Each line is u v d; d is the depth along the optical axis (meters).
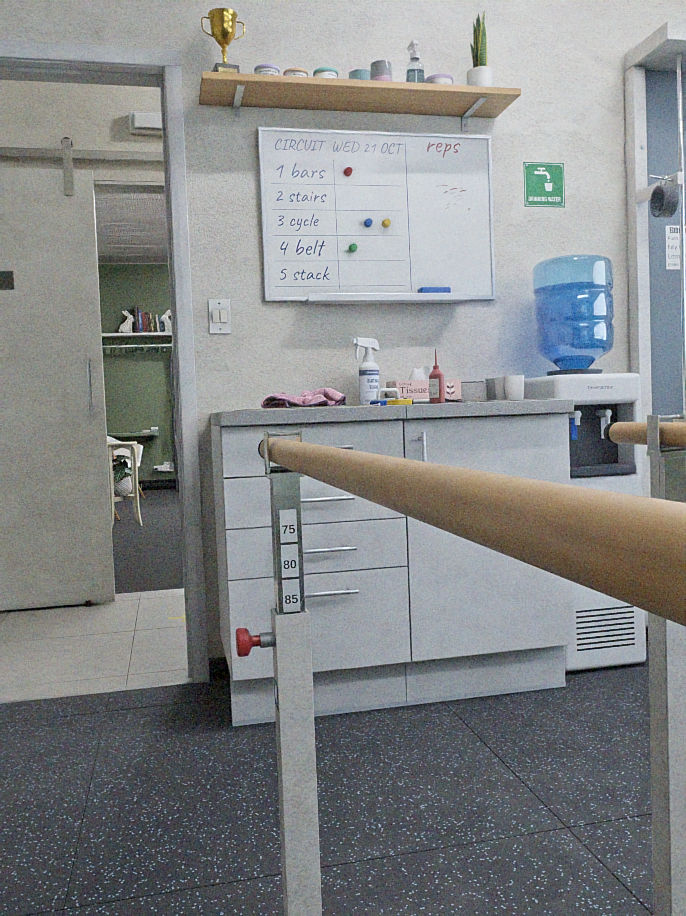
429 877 1.498
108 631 3.350
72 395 3.776
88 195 3.757
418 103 2.650
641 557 0.246
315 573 2.246
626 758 1.967
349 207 2.702
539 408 2.332
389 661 2.294
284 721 1.127
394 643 2.295
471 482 0.401
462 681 2.414
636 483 2.602
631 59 2.849
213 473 2.627
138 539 5.928
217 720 2.317
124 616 3.598
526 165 2.844
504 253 2.842
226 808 1.792
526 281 2.865
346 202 2.699
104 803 1.837
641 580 0.246
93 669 2.841
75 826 1.737
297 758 1.133
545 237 2.874
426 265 2.768
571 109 2.876
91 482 3.810
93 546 3.824
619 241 2.938
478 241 2.806
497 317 2.846
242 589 2.194
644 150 2.863
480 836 1.634
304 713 1.133
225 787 1.894
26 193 3.698
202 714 2.368
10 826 1.748
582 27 2.873
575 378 2.542
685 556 0.227
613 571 0.262
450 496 0.414
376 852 1.589
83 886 1.511
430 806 1.766
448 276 2.787
